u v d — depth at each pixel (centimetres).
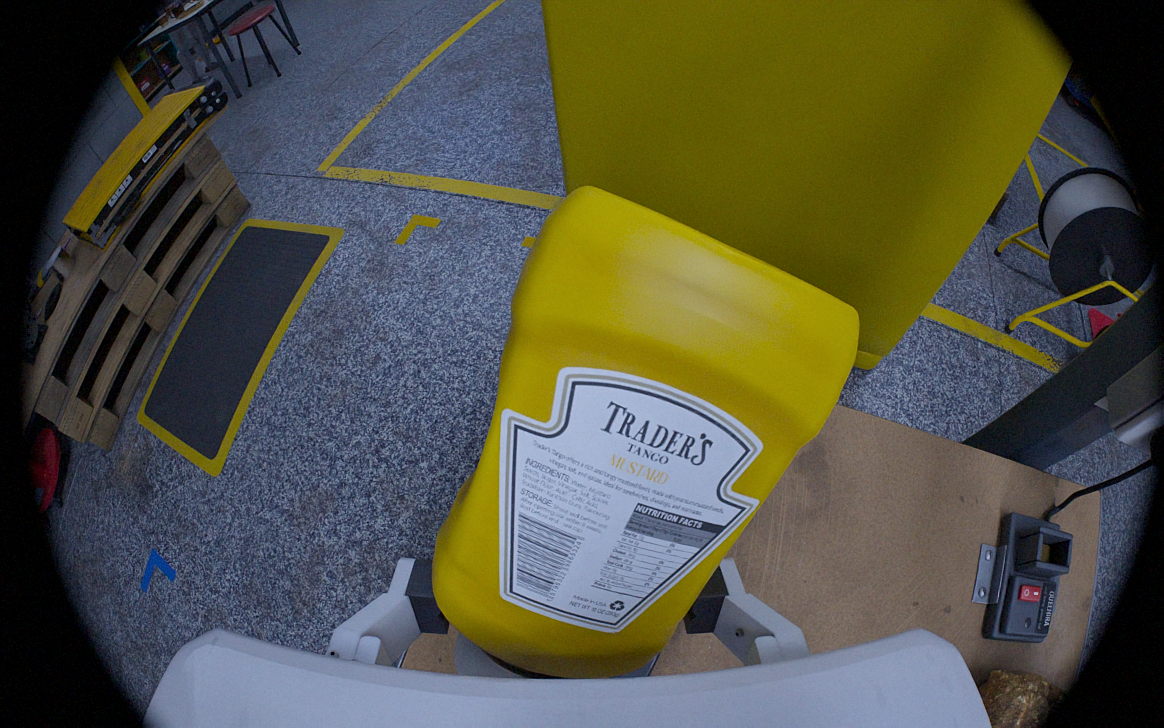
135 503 114.1
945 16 41.7
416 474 116.3
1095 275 92.4
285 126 194.0
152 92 273.1
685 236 8.6
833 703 8.5
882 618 30.2
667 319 8.8
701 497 10.3
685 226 8.7
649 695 9.2
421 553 107.8
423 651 31.5
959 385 116.6
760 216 90.5
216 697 7.2
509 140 167.3
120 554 105.8
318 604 102.2
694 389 9.4
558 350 9.5
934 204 70.2
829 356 9.2
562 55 72.4
